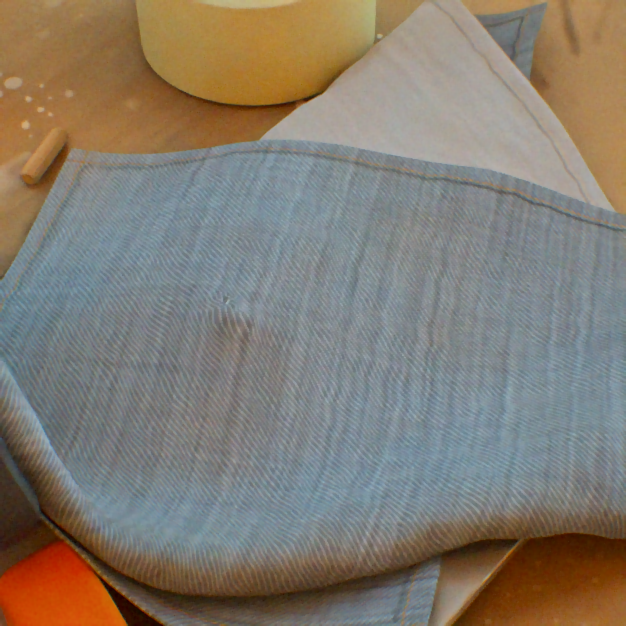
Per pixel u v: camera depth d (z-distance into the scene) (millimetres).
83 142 579
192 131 583
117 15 640
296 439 459
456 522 413
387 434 460
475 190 527
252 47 567
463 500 417
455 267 509
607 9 638
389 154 538
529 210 528
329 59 585
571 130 580
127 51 621
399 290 498
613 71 607
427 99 561
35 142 580
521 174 538
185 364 471
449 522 413
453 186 528
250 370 468
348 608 414
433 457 444
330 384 471
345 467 449
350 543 416
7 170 567
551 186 539
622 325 488
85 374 478
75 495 404
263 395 466
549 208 531
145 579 411
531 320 498
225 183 523
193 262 492
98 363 479
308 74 584
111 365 477
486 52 579
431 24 588
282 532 422
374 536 416
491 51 580
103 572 409
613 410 444
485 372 479
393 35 588
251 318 471
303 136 546
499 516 412
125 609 429
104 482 456
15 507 386
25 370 483
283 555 414
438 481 429
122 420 469
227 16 557
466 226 519
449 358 484
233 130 583
